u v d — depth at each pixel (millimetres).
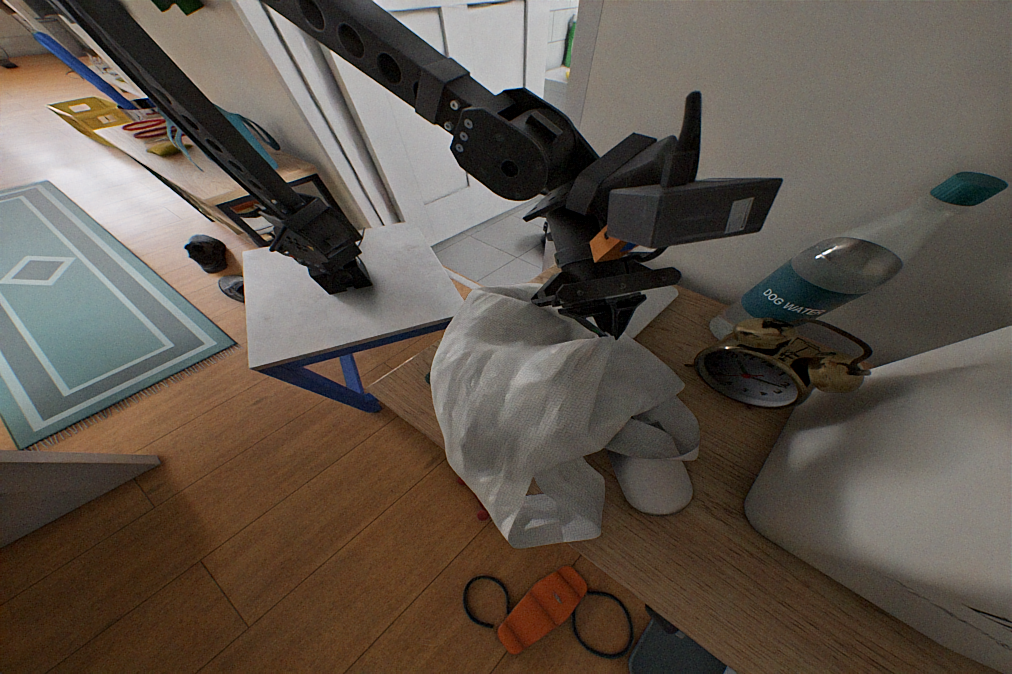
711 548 293
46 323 1098
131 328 1092
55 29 2921
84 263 1288
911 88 241
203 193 854
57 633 632
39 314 1122
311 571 700
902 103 249
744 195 143
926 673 246
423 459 850
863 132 273
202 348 1047
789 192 338
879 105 256
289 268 638
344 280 582
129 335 1074
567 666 618
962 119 239
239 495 789
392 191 1074
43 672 600
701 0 266
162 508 769
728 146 337
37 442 855
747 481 329
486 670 613
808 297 311
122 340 1061
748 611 266
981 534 151
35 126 2103
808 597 273
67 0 246
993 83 219
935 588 171
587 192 215
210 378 986
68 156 1857
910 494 191
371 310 574
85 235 1400
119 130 1089
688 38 288
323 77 766
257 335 535
